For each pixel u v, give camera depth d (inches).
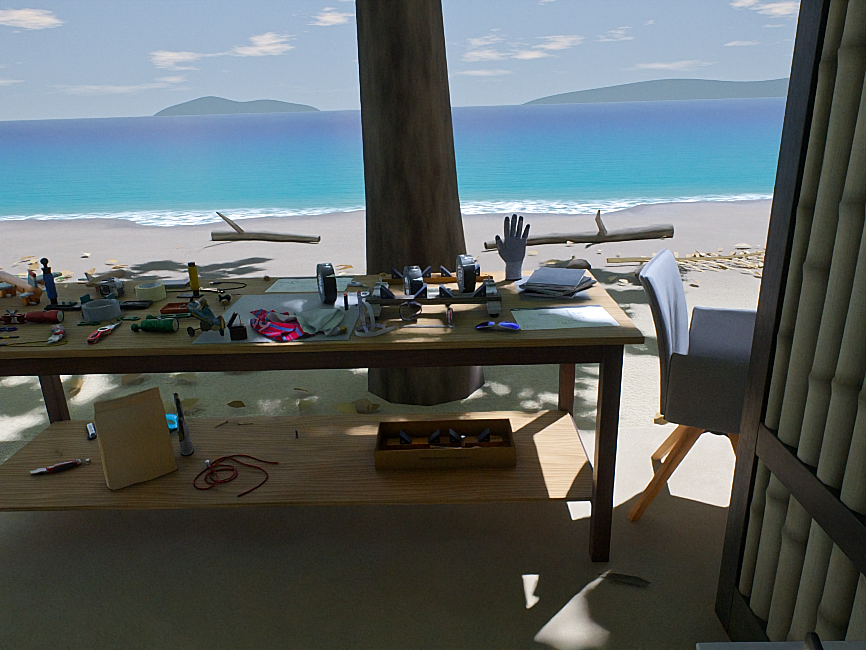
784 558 57.88
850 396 48.20
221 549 86.32
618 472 101.37
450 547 85.33
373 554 84.45
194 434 99.39
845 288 48.73
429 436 96.02
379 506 94.59
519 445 93.26
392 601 76.30
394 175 116.31
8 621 75.06
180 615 75.16
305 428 100.19
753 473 63.36
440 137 116.36
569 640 69.99
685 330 93.17
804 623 55.16
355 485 84.60
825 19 49.89
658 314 80.00
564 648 68.99
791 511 56.48
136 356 73.70
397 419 102.17
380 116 113.61
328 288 82.78
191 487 85.29
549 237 303.98
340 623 73.27
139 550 86.63
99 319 80.98
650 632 70.71
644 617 72.79
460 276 89.09
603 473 77.30
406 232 118.89
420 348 70.88
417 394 127.39
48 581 81.35
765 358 59.97
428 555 83.94
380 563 82.74
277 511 94.16
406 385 127.41
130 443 84.77
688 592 76.28
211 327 74.07
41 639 72.32
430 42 110.78
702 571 79.60
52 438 99.50
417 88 111.92
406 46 109.33
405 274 82.63
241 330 72.20
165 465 88.35
